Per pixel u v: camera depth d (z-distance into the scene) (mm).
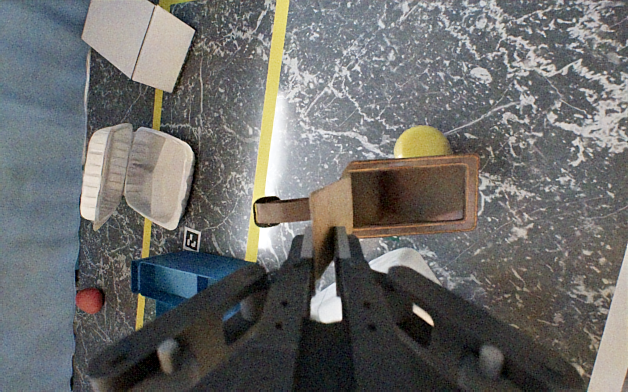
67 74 814
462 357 82
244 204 586
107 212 615
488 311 390
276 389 55
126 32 580
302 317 79
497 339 74
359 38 462
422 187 218
